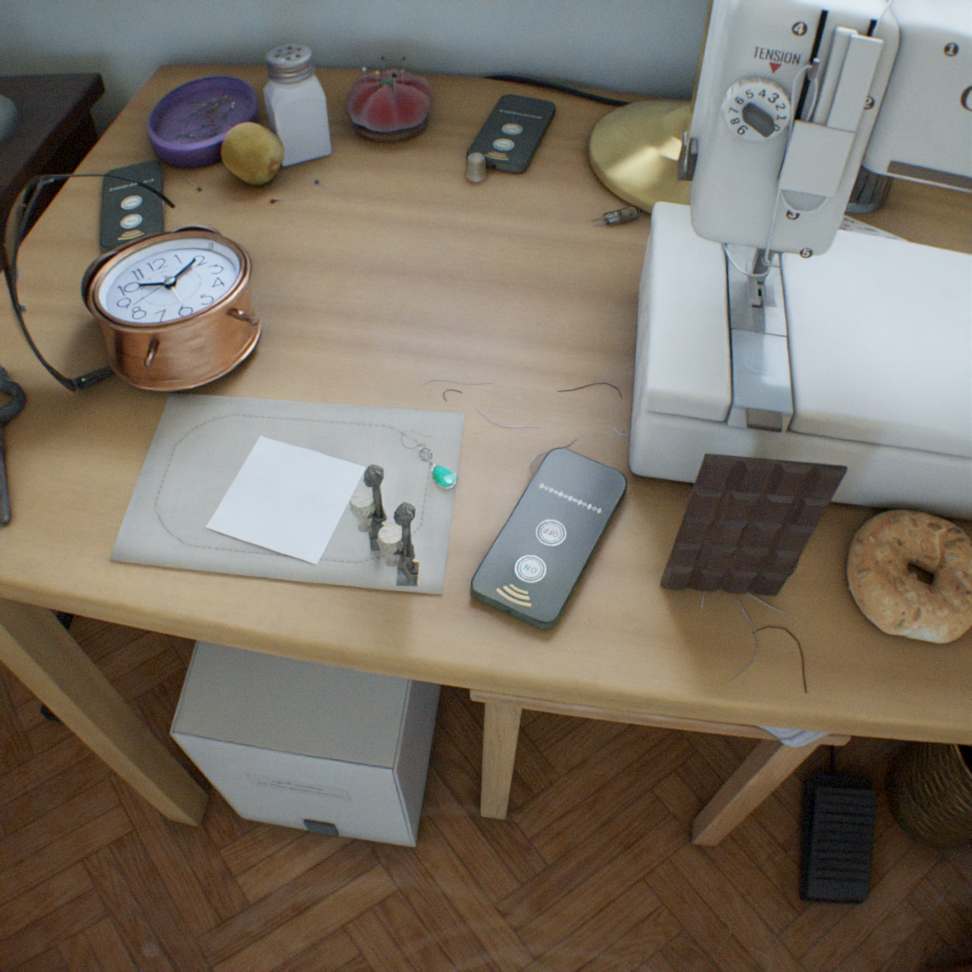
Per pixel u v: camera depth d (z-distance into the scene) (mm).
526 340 616
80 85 807
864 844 1048
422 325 624
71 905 1034
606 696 472
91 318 630
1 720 1186
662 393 478
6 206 714
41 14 834
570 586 493
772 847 1099
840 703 458
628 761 1177
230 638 494
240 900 1054
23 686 1220
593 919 1048
